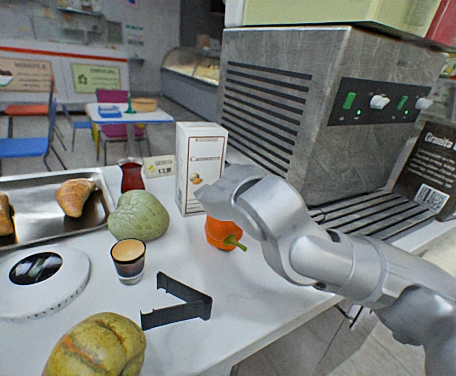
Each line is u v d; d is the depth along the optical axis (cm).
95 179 64.4
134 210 42.4
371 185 71.1
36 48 367.9
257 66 59.7
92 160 286.9
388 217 66.0
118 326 24.9
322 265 20.6
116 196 60.5
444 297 21.4
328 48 43.2
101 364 21.7
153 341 31.9
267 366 56.8
